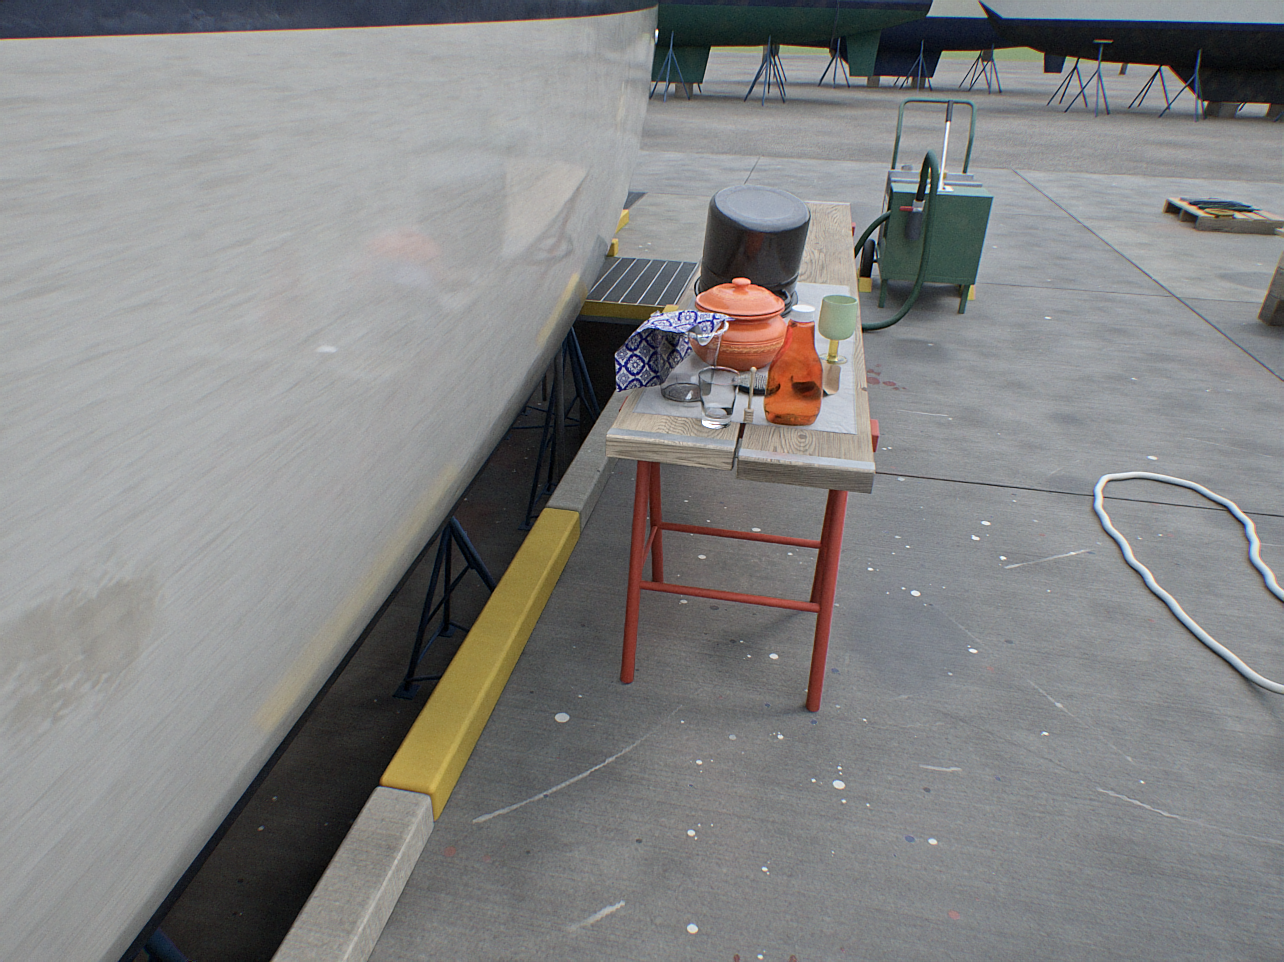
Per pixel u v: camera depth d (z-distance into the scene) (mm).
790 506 2658
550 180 1643
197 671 793
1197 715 1879
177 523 701
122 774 720
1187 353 4044
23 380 525
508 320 1570
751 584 2280
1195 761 1759
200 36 631
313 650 1102
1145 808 1649
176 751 802
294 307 811
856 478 1483
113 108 562
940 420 3275
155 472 661
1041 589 2292
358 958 1302
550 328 2048
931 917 1435
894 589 2276
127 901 824
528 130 1446
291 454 862
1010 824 1608
